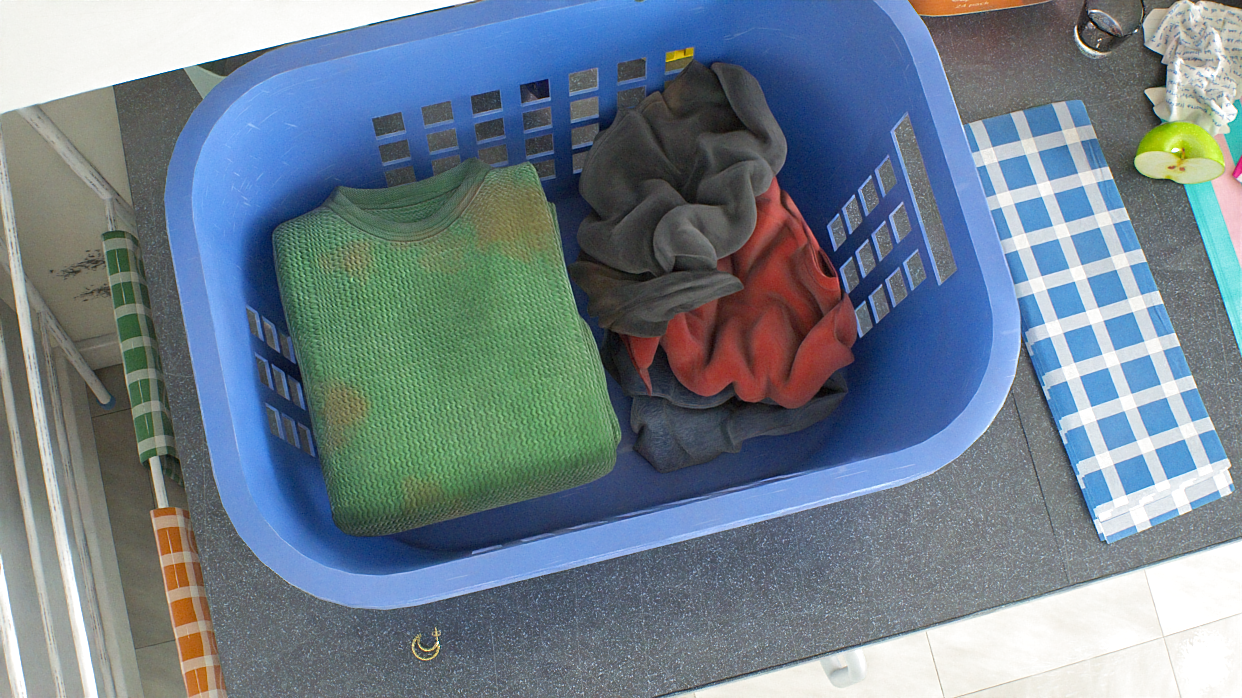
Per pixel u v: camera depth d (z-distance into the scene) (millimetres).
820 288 1155
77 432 2092
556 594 1246
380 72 1102
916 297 1152
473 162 1169
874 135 1168
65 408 2097
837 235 1321
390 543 1211
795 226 1182
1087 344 1293
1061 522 1269
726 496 1014
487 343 1087
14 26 708
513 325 1092
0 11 693
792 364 1168
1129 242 1315
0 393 1812
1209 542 1268
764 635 1243
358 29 1082
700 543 1258
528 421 1064
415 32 1082
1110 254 1313
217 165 1083
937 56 1089
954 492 1273
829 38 1152
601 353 1274
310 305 1105
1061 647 2153
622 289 1131
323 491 1178
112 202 1551
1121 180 1339
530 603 1244
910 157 1339
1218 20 1369
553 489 1090
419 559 1152
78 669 1865
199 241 1046
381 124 1333
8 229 1226
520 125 1205
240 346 1076
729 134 1149
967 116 1349
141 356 1514
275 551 998
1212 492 1270
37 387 1198
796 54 1181
